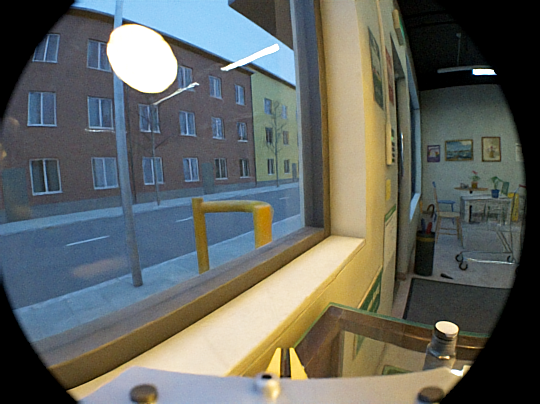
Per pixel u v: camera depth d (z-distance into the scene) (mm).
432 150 5357
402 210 2335
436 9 2700
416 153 5233
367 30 827
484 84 4394
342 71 768
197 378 54
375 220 919
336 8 743
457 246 3196
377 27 1010
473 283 2107
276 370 101
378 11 1038
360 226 801
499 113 4294
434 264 2695
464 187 4334
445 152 5171
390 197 1211
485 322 1474
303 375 95
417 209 4043
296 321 407
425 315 1746
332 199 851
